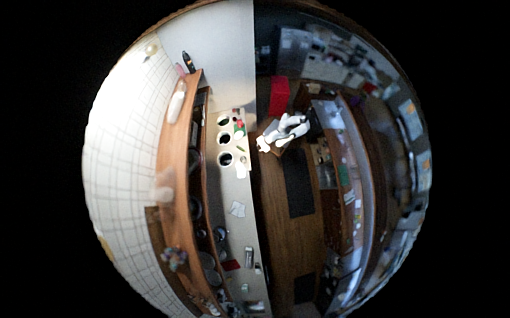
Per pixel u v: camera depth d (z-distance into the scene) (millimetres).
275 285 1739
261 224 2114
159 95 628
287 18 1117
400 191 2085
